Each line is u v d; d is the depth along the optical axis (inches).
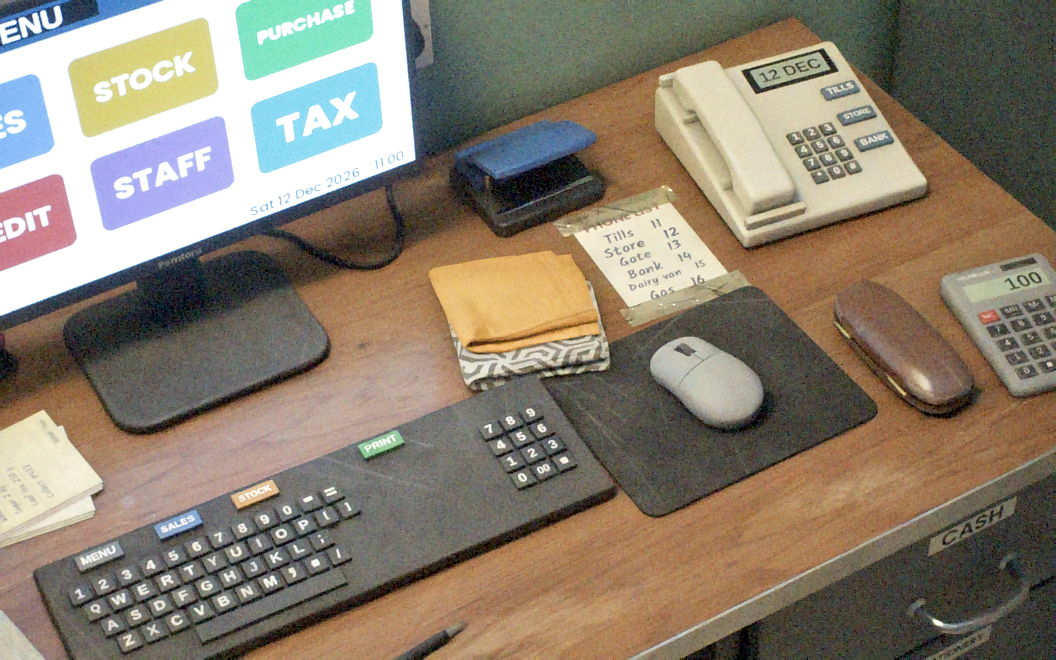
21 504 64.75
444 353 69.64
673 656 60.85
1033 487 67.15
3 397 68.71
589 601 61.52
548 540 63.35
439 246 73.75
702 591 61.68
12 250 63.97
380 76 67.47
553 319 69.08
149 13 61.36
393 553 62.32
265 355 69.15
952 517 64.51
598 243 73.59
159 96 63.36
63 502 64.78
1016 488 65.53
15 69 60.12
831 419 66.59
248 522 62.87
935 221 73.95
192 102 64.15
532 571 62.45
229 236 68.28
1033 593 71.72
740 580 61.95
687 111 75.31
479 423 65.87
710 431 66.35
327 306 71.56
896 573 65.86
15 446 66.64
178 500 65.04
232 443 66.81
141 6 61.07
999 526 67.54
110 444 66.95
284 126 66.64
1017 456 65.35
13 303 65.23
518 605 61.49
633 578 62.13
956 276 70.58
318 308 71.50
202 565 61.94
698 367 66.53
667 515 63.96
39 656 60.51
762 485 64.76
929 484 64.58
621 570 62.37
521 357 68.40
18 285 64.91
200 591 61.10
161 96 63.40
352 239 74.18
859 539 63.00
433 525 63.06
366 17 65.70
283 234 74.18
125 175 64.50
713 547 62.94
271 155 67.08
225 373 68.56
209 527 62.92
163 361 69.08
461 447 65.19
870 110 76.08
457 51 75.67
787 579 61.94
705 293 71.45
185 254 67.74
